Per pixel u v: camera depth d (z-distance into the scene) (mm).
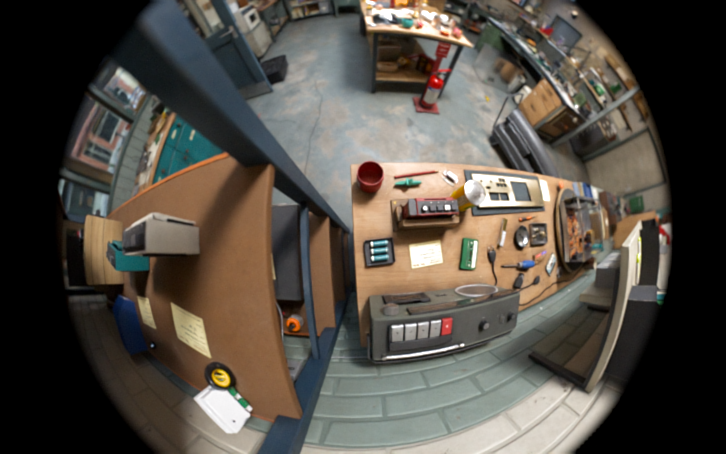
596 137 851
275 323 178
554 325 298
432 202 432
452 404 206
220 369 144
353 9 1951
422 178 547
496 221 528
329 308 545
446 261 513
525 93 1335
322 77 1609
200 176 197
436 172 549
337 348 508
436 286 504
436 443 117
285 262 449
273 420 147
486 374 260
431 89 1237
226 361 161
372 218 531
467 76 1644
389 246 519
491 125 1526
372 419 205
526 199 533
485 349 364
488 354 334
